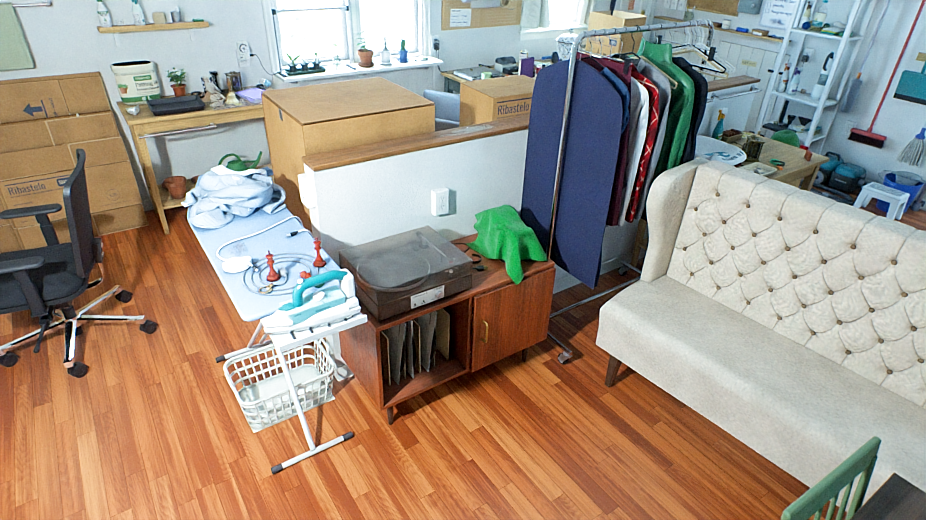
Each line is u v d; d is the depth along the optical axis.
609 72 2.227
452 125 3.815
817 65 5.011
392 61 4.535
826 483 1.254
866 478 1.397
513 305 2.498
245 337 2.938
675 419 2.570
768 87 5.420
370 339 2.182
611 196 2.456
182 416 2.470
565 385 2.729
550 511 2.146
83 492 2.135
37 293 2.416
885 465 1.804
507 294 2.438
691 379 2.266
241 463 2.275
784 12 5.109
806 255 2.197
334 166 2.165
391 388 2.420
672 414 2.595
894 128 4.663
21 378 2.625
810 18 4.913
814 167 3.419
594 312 3.247
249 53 4.020
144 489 2.156
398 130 2.427
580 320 3.177
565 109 2.340
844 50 4.807
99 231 3.750
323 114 2.272
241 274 1.874
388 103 2.437
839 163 4.905
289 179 2.526
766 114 5.507
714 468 2.346
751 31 5.404
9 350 2.783
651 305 2.501
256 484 2.195
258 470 2.250
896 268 1.991
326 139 2.255
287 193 2.617
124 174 3.732
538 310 2.624
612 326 2.513
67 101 3.482
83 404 2.506
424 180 2.459
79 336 2.892
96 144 3.592
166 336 2.920
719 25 5.579
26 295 2.395
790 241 2.234
